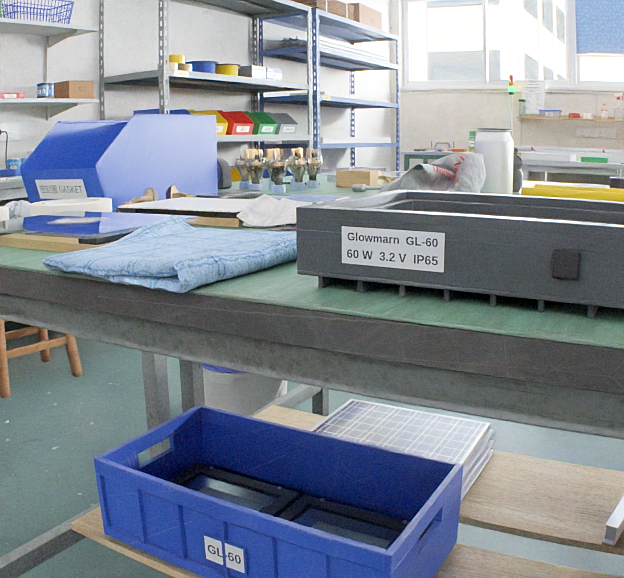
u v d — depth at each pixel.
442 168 0.938
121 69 3.617
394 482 1.155
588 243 0.361
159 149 1.095
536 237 0.376
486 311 0.394
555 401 0.382
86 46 3.369
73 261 0.508
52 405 2.259
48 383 2.474
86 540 1.452
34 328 2.657
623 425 0.363
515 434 2.009
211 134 1.209
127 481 1.080
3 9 2.816
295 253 0.550
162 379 1.412
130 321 0.548
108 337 0.566
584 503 1.244
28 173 1.068
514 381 0.393
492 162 1.075
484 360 0.365
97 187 0.997
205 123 1.191
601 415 0.369
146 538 1.098
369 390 0.445
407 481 1.141
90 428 2.079
